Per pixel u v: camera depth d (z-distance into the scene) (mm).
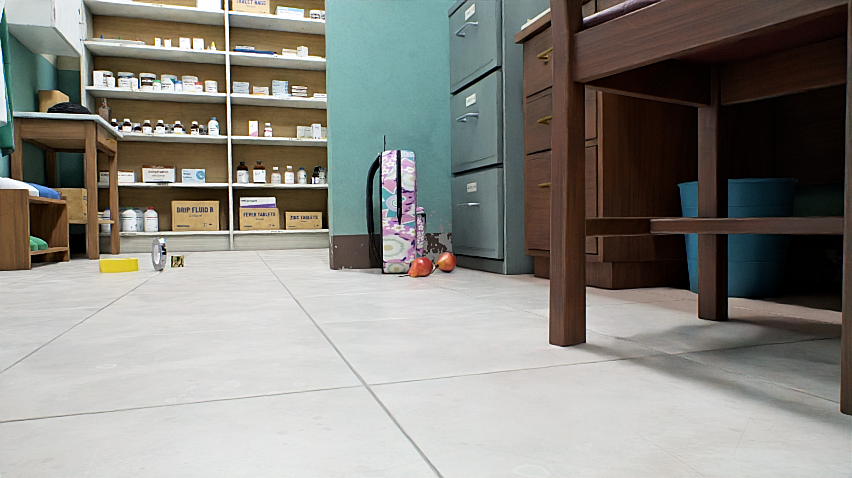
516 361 714
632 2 742
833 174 1442
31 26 2977
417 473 398
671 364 689
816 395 563
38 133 3040
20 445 459
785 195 1244
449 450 437
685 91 933
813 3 538
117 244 3693
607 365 688
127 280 1879
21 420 523
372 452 435
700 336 853
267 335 906
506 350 776
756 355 729
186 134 3905
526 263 1904
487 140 1951
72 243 3953
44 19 2977
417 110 2293
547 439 457
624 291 1409
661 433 467
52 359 759
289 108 4373
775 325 932
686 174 1500
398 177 1957
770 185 1229
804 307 1117
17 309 1236
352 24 2206
